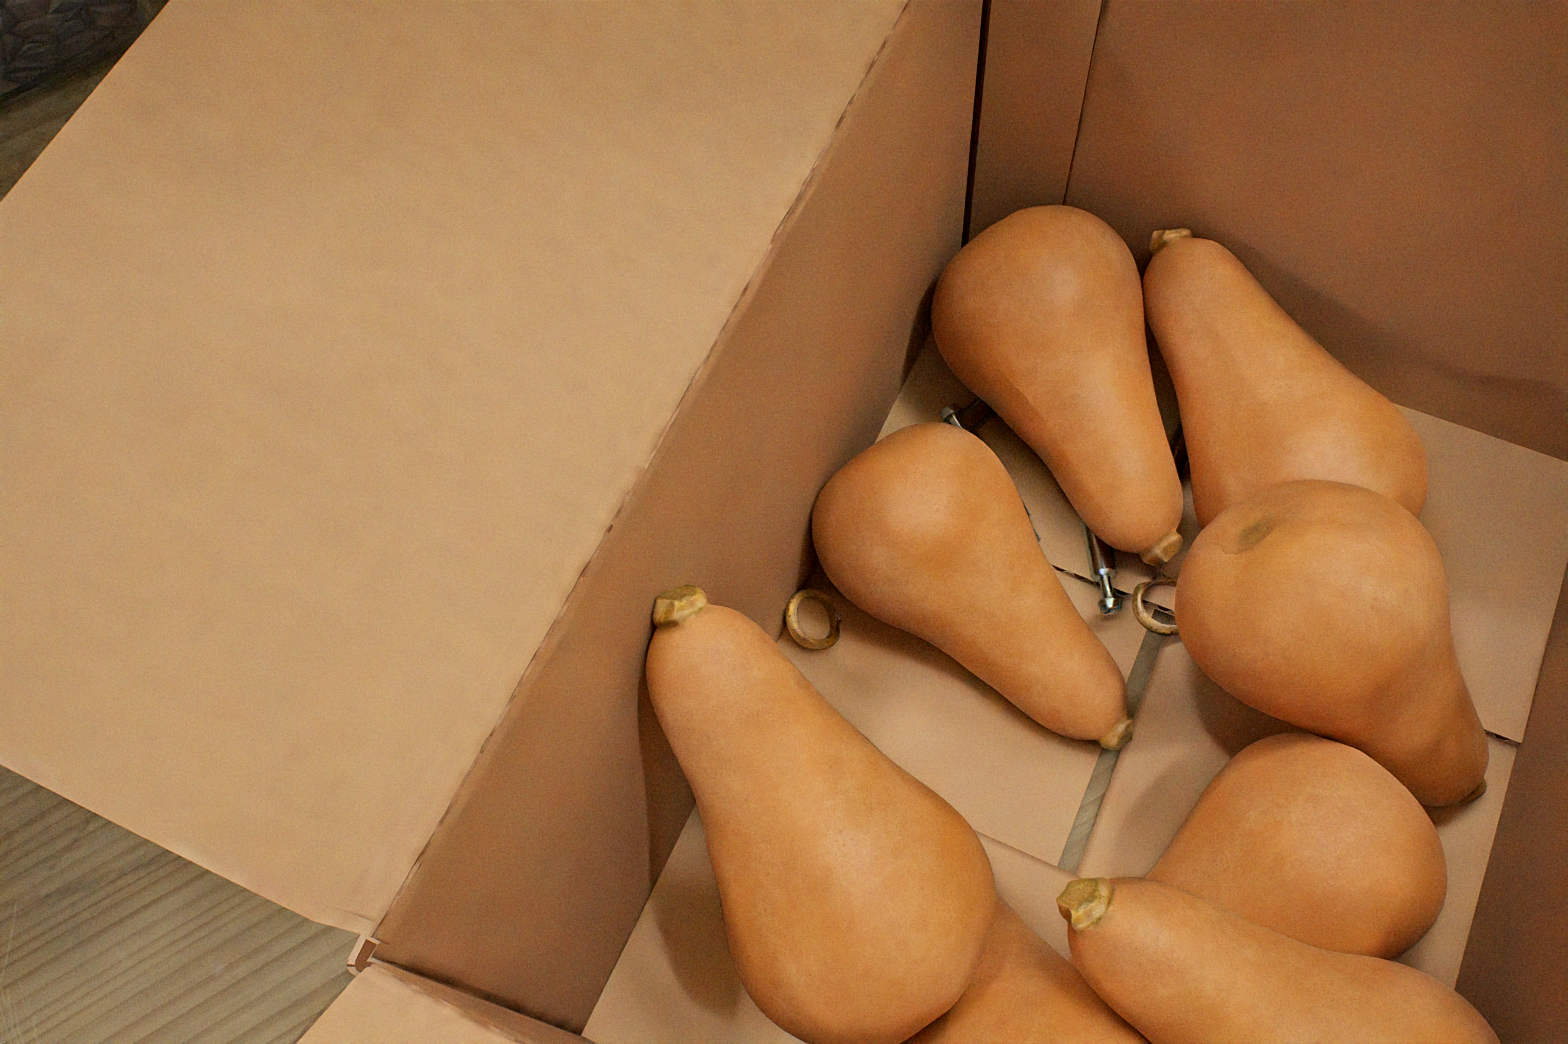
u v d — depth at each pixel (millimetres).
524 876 291
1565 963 316
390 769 235
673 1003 390
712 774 300
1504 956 354
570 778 295
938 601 389
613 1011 391
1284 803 342
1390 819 335
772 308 304
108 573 213
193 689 218
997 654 395
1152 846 404
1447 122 350
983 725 424
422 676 239
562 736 280
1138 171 416
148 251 220
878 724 426
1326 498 339
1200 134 392
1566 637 404
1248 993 292
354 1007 217
